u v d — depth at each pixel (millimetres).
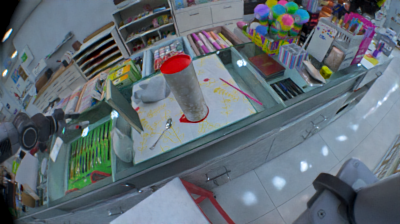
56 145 395
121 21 1459
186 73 349
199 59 745
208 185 966
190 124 514
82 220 488
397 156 949
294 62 664
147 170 429
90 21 1172
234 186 1187
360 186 77
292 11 638
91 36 1277
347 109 1545
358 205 60
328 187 79
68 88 1277
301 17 594
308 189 1158
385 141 1390
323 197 77
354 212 60
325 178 85
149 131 493
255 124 548
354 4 769
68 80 1208
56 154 366
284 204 1094
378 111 1663
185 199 479
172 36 1948
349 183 80
